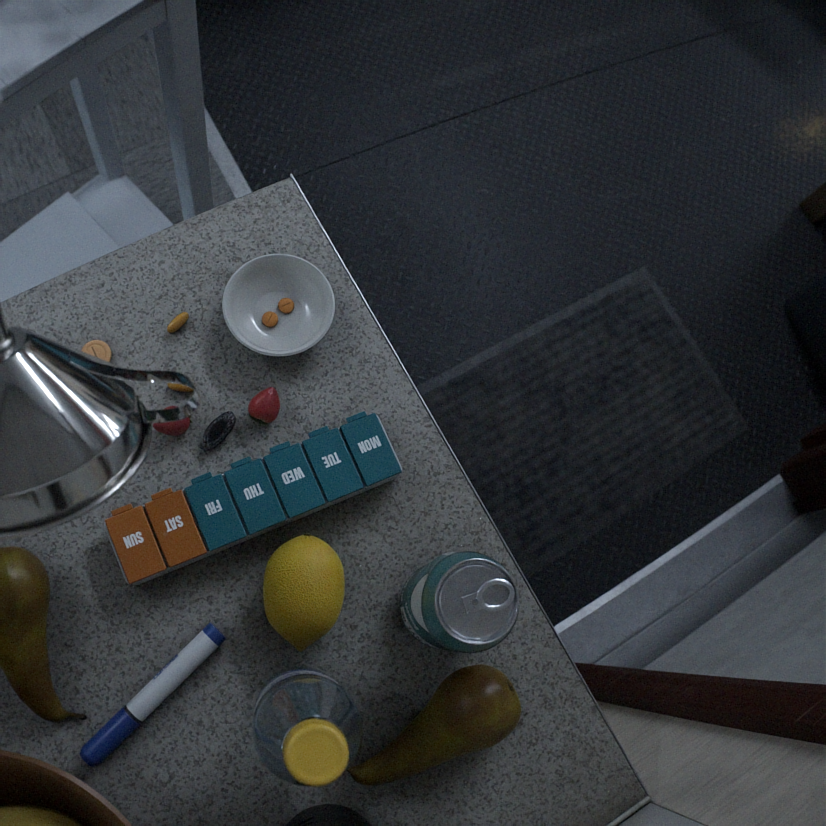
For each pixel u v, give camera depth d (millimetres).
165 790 523
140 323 611
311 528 593
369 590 588
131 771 522
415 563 599
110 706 532
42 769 438
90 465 346
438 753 527
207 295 627
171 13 768
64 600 546
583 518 1587
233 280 604
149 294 618
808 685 602
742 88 2008
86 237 1306
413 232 1699
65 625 541
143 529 542
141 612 554
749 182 1917
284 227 654
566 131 1849
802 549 1413
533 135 1827
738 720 624
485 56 1870
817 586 1170
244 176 1665
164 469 584
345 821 462
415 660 580
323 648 570
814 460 1590
